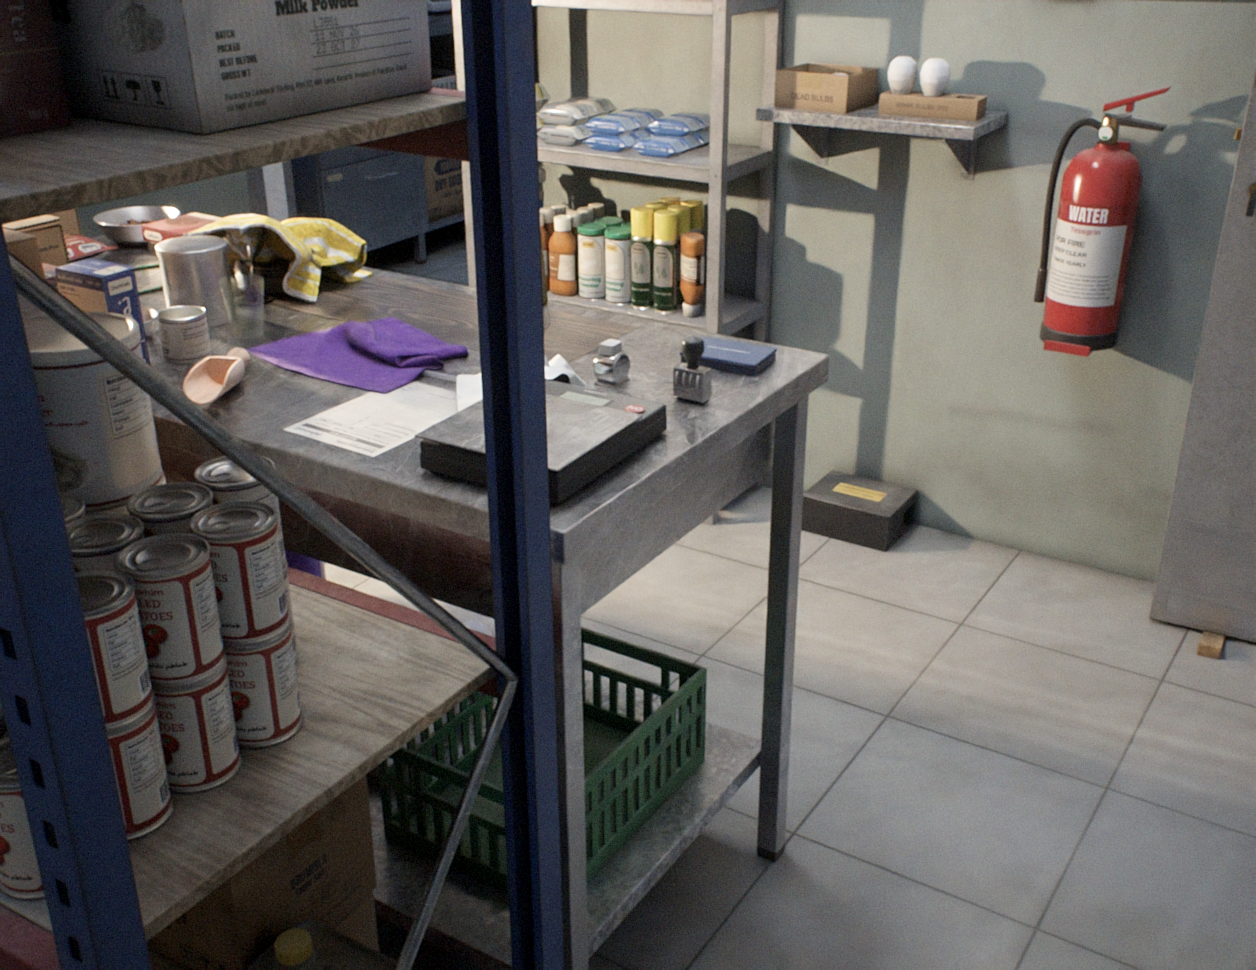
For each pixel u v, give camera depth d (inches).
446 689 52.86
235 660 47.87
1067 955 78.96
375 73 44.54
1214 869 85.68
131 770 44.00
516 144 45.30
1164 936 80.42
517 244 46.59
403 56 45.49
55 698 34.44
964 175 114.80
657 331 76.78
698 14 111.06
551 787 57.23
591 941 69.22
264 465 39.61
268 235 81.70
